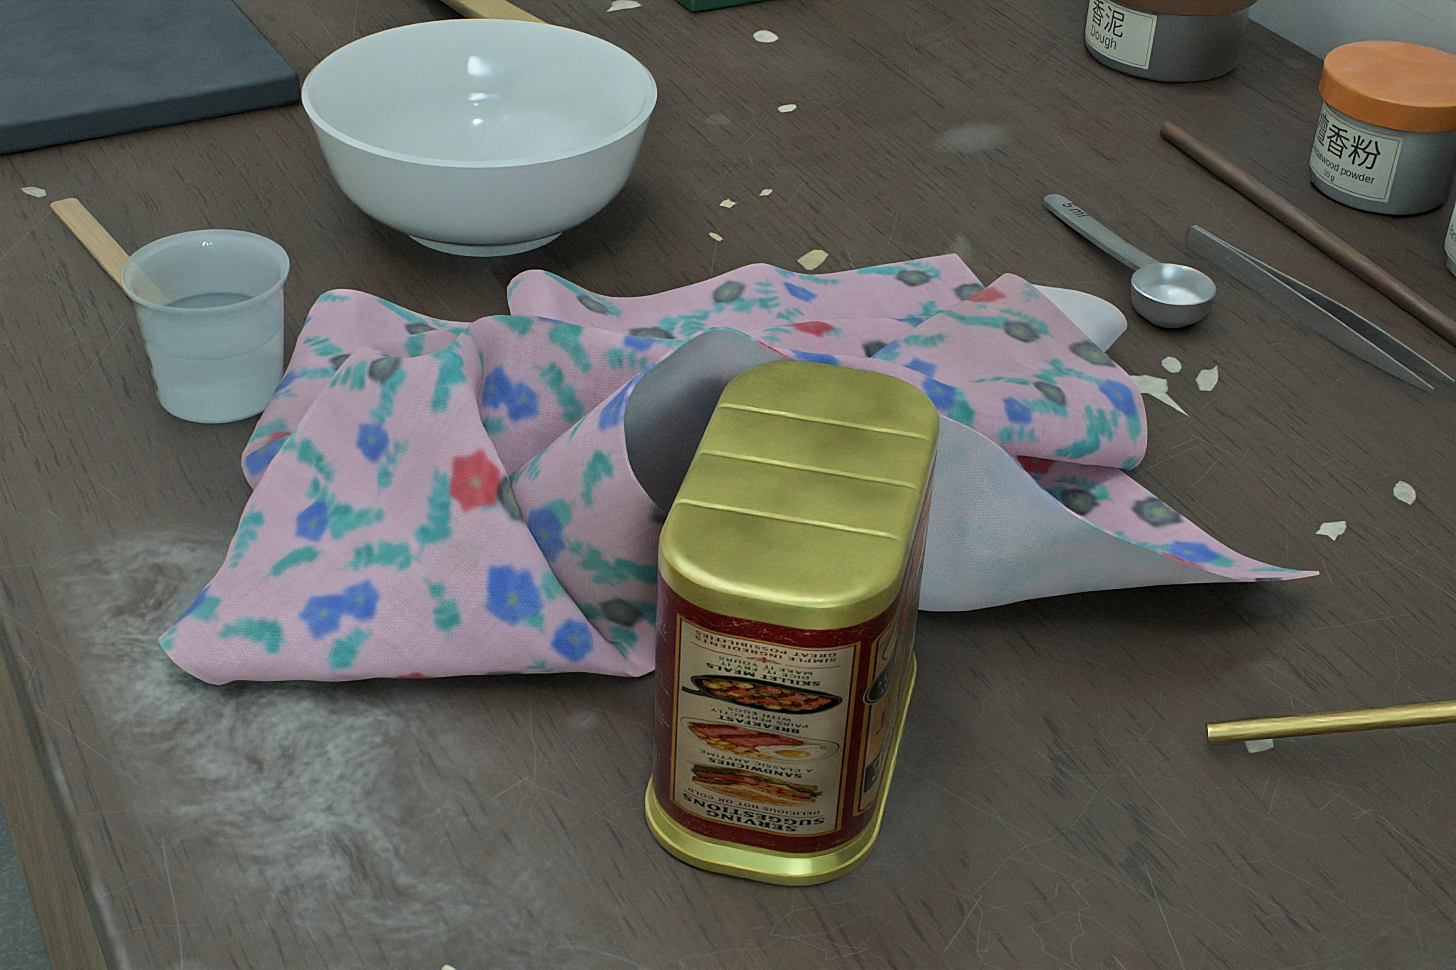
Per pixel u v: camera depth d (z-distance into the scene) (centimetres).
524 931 45.8
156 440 61.2
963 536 53.5
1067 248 73.7
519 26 75.7
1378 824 49.8
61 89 77.9
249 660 51.2
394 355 55.8
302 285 69.2
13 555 56.3
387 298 68.7
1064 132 81.8
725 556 43.7
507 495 51.1
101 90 78.0
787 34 88.9
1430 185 76.3
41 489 58.9
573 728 51.5
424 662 51.5
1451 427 64.9
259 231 72.2
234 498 59.0
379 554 51.9
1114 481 61.3
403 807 48.9
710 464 46.6
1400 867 48.7
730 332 51.0
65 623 54.0
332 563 52.2
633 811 49.1
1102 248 72.5
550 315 64.6
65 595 55.0
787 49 87.5
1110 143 81.2
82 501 58.5
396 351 56.0
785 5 91.6
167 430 61.7
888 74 85.8
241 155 77.1
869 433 47.9
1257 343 68.7
